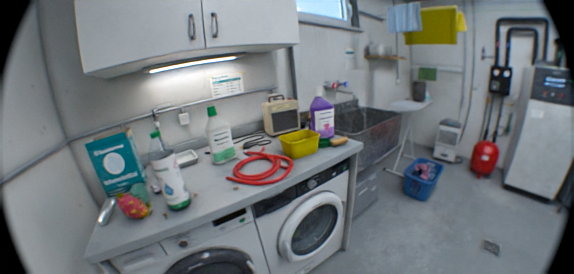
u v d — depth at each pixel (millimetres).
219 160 859
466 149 2145
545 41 894
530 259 656
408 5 1233
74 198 574
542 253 637
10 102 285
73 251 436
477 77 1774
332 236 1073
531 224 881
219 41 718
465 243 1023
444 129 2085
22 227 252
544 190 975
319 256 1155
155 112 881
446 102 2264
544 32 876
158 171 490
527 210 1020
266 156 864
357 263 1156
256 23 785
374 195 1724
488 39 1491
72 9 492
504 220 1049
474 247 959
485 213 1205
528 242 768
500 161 1721
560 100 765
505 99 1527
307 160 829
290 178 710
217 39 711
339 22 1616
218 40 714
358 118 1799
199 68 993
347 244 1252
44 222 347
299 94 1449
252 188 664
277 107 1093
